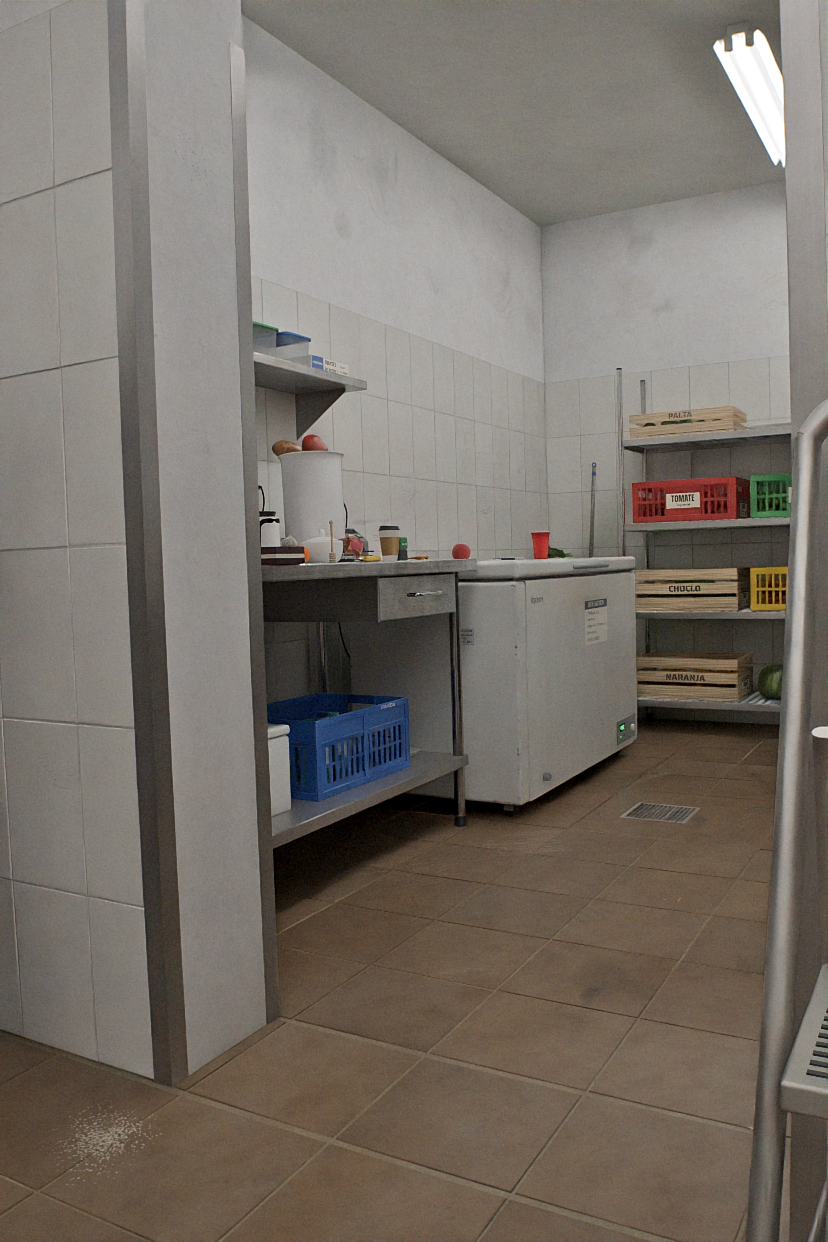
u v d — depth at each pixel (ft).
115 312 5.279
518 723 10.683
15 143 5.587
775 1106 2.477
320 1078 5.516
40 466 5.640
